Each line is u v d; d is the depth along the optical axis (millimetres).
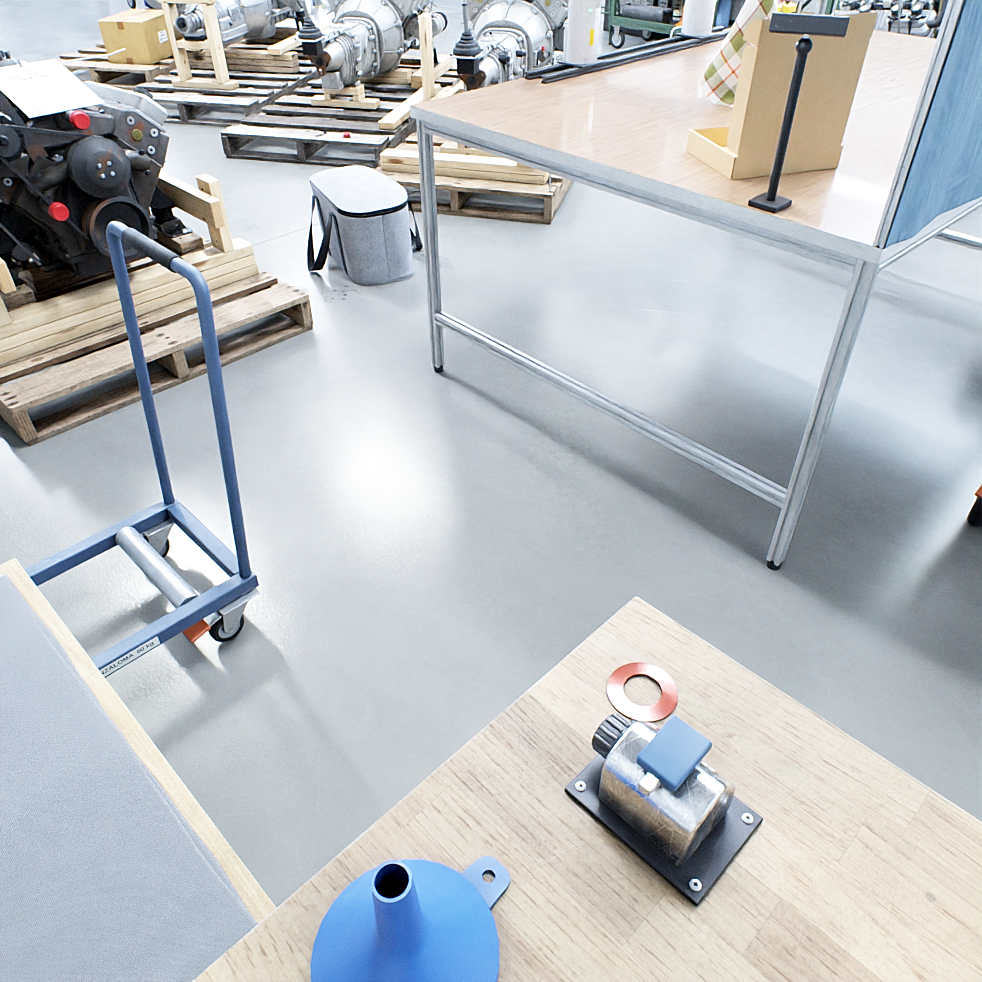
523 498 2103
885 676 1656
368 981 390
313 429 2350
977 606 1804
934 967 424
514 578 1878
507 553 1943
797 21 1318
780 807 494
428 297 2435
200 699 1619
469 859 469
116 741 955
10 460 2240
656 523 2025
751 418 2385
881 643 1724
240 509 1585
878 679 1651
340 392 2505
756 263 3238
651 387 2520
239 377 2577
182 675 1666
